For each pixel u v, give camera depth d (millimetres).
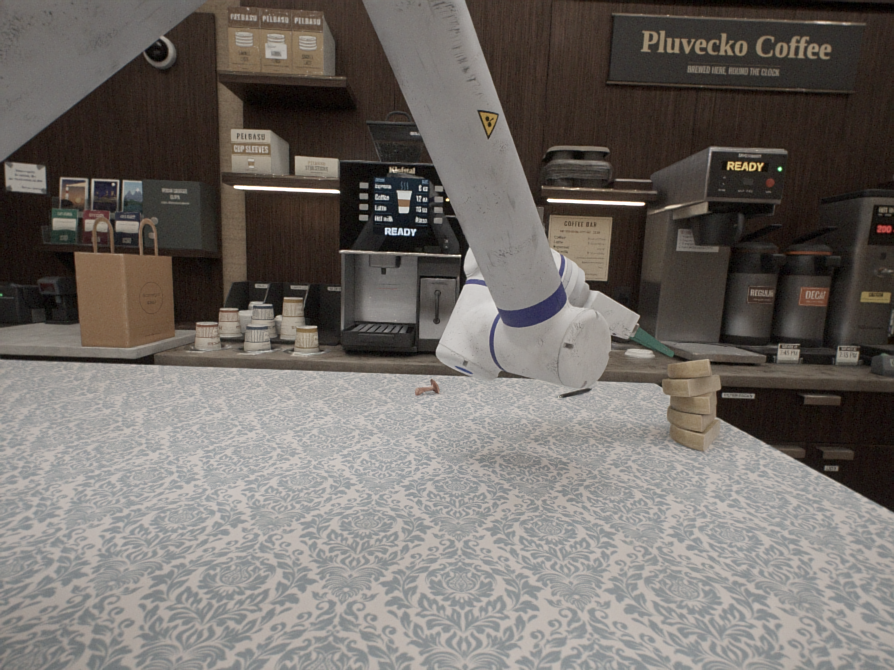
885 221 1688
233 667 350
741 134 1945
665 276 1781
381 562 481
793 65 1894
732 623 415
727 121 1938
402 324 1675
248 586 438
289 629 388
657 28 1869
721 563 503
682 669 364
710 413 818
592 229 1981
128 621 391
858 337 1749
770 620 421
